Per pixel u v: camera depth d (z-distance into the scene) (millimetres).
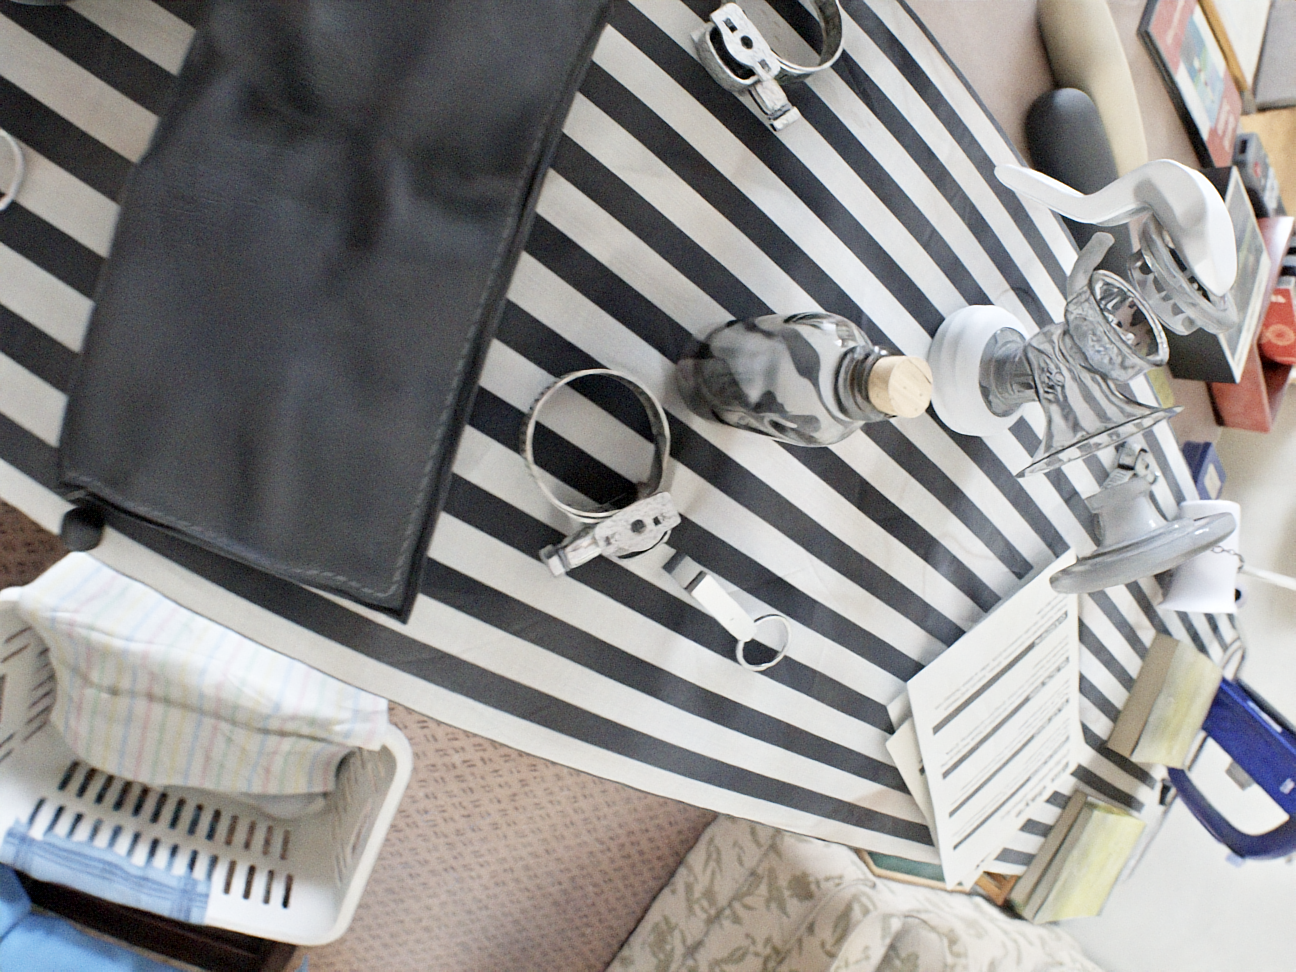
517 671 226
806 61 224
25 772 621
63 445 129
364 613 198
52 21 114
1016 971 1007
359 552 169
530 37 147
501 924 1142
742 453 247
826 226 243
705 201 219
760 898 1095
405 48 136
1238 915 1047
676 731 263
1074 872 452
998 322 265
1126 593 421
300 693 681
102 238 140
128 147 137
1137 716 452
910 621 312
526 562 219
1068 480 352
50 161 126
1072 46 329
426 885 1053
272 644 188
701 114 211
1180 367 477
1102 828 458
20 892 572
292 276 140
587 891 1215
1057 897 446
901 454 286
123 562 160
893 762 334
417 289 153
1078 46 328
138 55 130
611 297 212
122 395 128
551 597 226
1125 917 1248
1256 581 1412
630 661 246
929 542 307
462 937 1109
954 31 318
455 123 149
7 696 560
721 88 212
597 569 232
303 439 145
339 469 156
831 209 243
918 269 268
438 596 208
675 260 219
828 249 246
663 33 198
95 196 136
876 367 149
